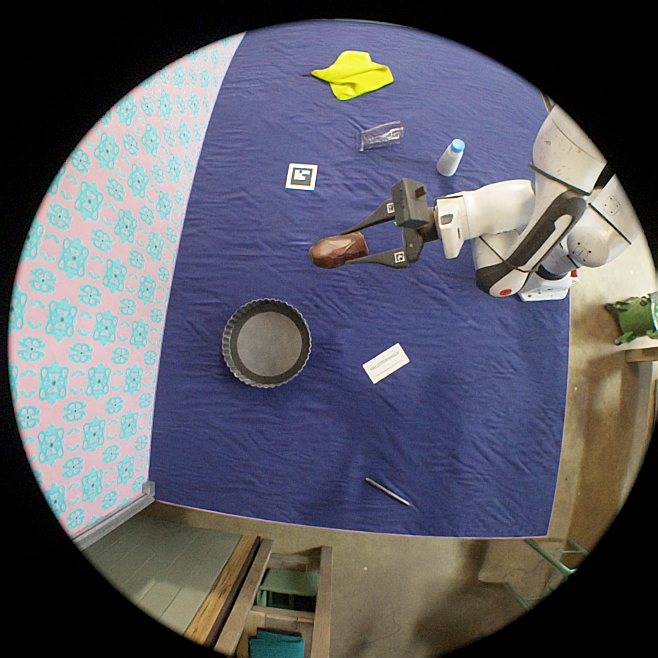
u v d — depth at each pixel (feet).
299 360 2.654
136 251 2.179
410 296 2.697
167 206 2.487
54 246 1.416
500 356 2.645
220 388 2.647
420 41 2.958
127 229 2.034
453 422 2.603
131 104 1.702
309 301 2.702
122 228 1.979
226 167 2.820
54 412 1.536
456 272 2.711
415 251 1.787
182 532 4.787
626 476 5.053
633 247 5.446
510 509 2.532
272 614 3.410
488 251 1.708
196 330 2.690
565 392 2.612
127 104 1.659
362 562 5.018
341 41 2.957
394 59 2.924
